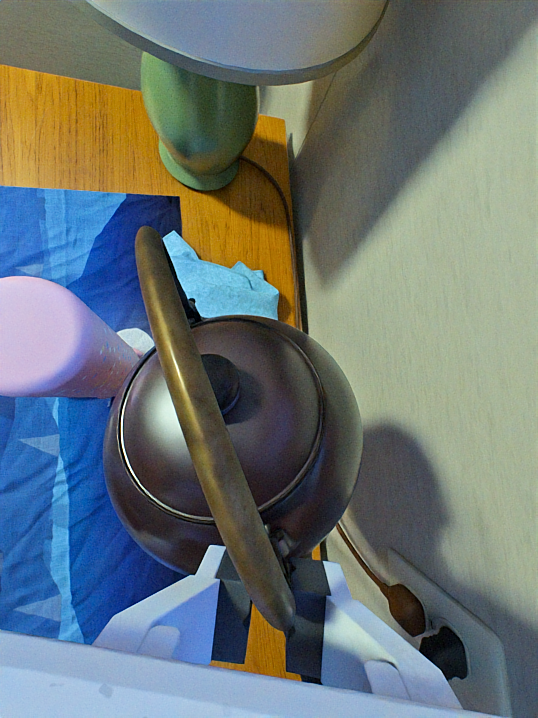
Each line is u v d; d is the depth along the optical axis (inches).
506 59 6.78
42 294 5.98
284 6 6.44
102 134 15.74
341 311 14.60
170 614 2.19
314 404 4.20
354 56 8.57
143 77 12.02
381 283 11.51
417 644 10.52
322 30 7.22
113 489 4.44
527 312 6.61
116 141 15.91
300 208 19.04
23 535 13.07
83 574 13.54
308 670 2.55
